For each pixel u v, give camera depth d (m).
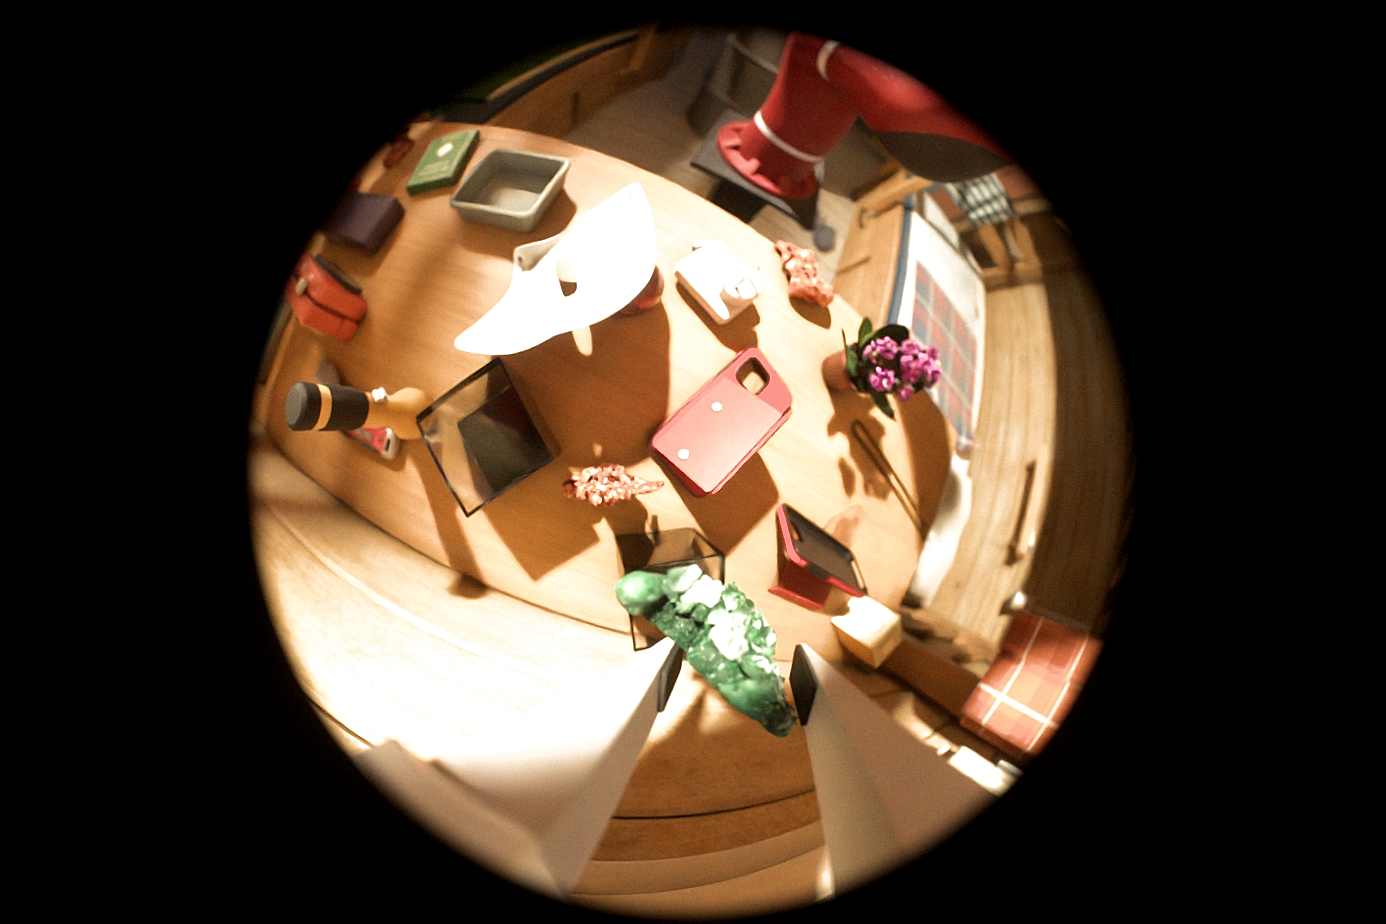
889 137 0.146
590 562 0.288
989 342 1.159
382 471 0.209
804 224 0.432
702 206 0.278
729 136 0.353
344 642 0.090
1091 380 0.535
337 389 0.097
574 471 0.274
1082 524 0.529
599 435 0.278
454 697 0.124
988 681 0.182
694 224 0.278
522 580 0.267
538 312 0.222
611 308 0.184
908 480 0.426
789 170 0.359
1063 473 0.670
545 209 0.220
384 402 0.148
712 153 0.360
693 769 0.157
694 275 0.260
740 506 0.331
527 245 0.208
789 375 0.333
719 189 0.469
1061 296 0.655
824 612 0.396
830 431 0.360
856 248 1.093
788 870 0.053
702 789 0.139
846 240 1.195
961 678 0.301
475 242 0.211
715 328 0.300
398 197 0.155
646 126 0.859
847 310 0.353
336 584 0.119
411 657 0.127
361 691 0.074
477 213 0.186
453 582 0.233
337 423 0.101
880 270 0.896
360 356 0.183
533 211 0.194
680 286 0.284
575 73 0.416
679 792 0.131
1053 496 0.699
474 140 0.165
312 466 0.168
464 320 0.222
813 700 0.074
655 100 0.833
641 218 0.207
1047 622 0.158
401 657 0.120
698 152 0.353
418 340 0.208
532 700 0.162
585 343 0.263
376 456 0.205
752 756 0.185
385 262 0.174
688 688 0.260
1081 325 0.556
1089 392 0.551
